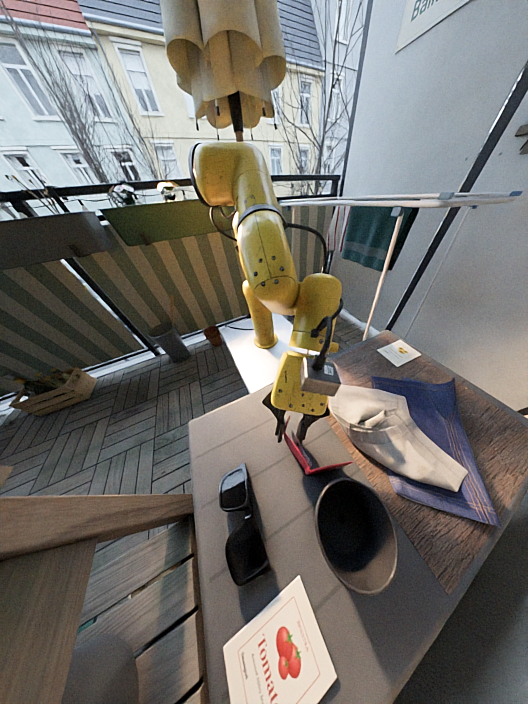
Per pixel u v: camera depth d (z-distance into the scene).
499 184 0.543
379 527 0.204
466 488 0.249
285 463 0.303
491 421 0.327
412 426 0.321
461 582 0.191
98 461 0.770
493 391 0.767
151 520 0.237
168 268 0.964
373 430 0.293
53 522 0.139
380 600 0.187
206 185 0.262
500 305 0.651
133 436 0.854
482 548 0.209
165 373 1.173
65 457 0.789
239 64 0.443
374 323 1.298
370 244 0.646
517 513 0.376
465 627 0.264
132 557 0.287
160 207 0.661
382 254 0.626
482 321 0.719
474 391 0.381
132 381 1.136
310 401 0.261
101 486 0.696
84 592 0.143
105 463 0.763
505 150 0.507
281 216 0.233
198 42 0.394
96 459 0.777
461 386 0.392
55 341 0.916
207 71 0.444
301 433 0.278
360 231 0.673
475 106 0.523
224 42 0.418
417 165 0.716
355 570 0.182
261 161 0.261
